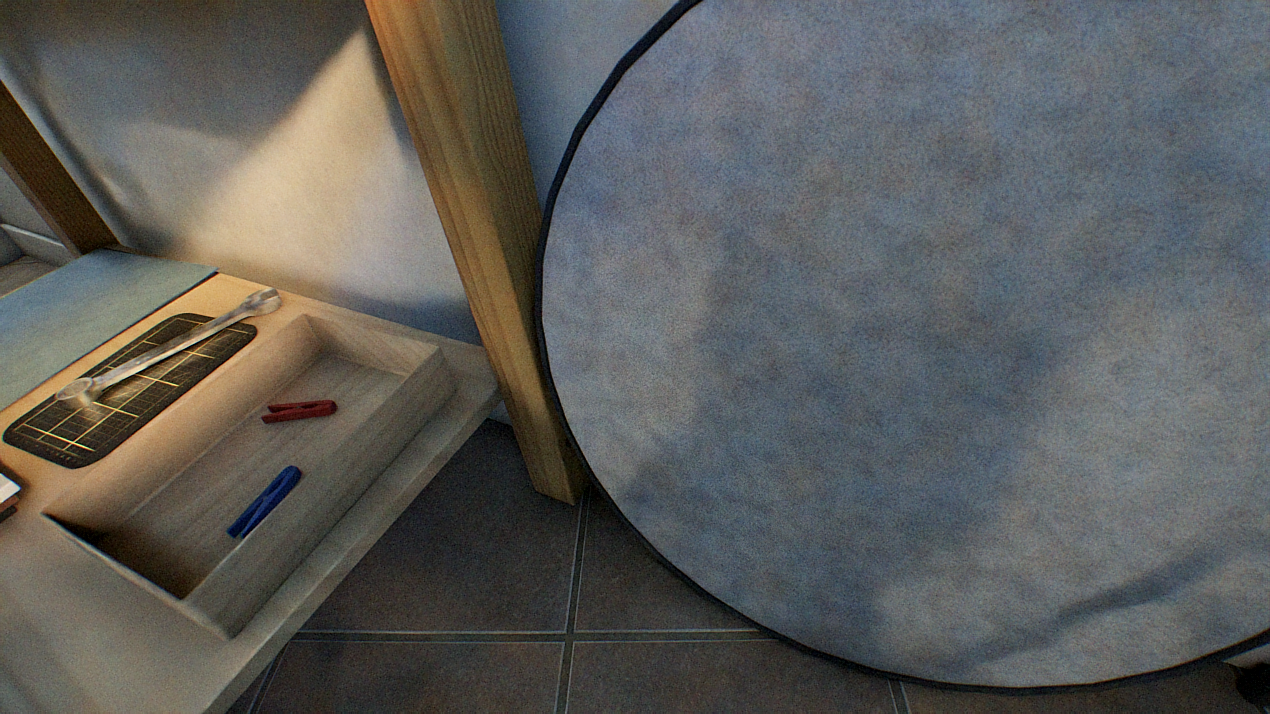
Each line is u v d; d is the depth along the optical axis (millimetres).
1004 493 372
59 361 683
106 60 688
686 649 535
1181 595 348
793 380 406
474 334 699
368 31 478
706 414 454
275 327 703
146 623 409
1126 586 361
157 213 899
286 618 405
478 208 424
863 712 480
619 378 478
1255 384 285
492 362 551
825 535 453
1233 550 323
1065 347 319
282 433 550
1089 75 264
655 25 342
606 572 603
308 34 510
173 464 514
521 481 707
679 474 495
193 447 529
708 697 501
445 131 391
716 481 479
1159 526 336
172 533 468
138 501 492
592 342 474
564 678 526
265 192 711
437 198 438
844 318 370
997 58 277
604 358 476
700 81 346
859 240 345
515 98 417
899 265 341
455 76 361
